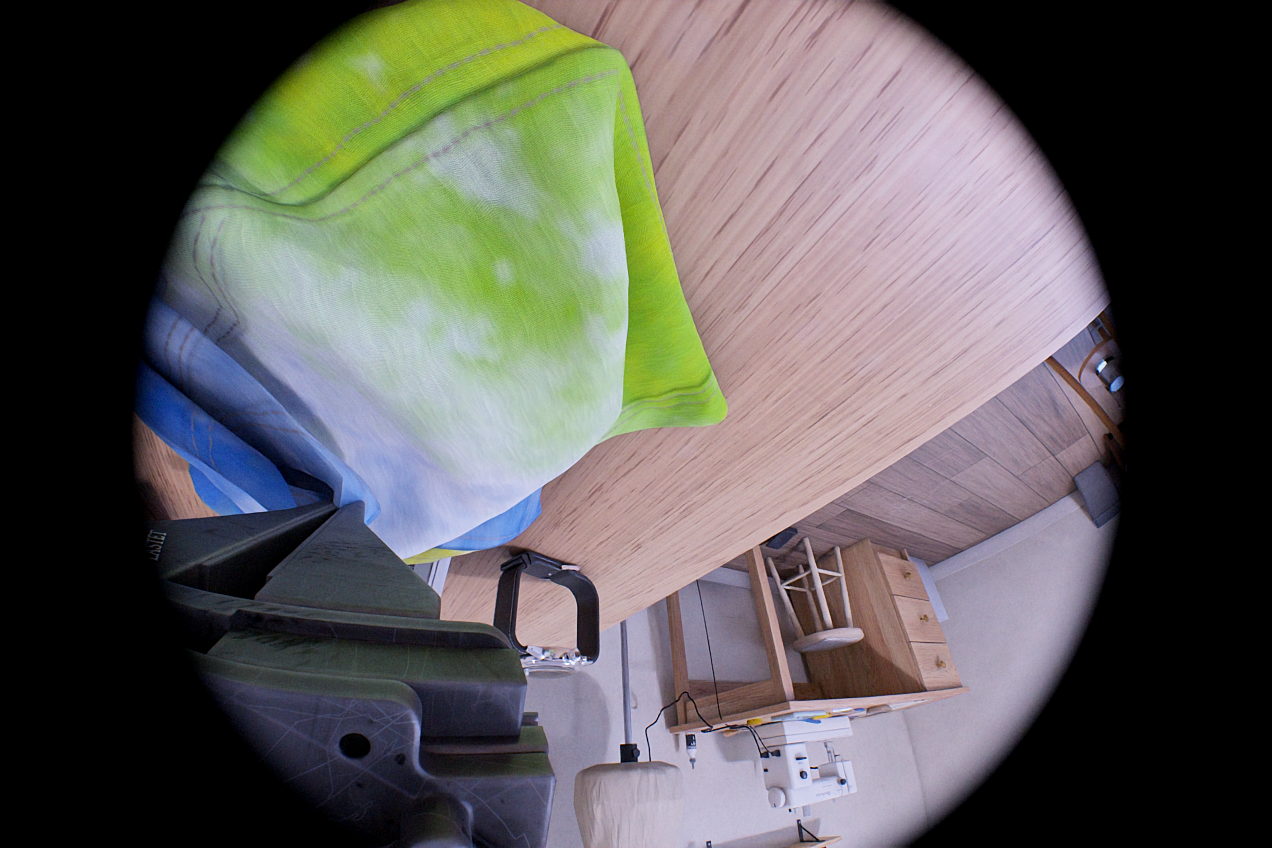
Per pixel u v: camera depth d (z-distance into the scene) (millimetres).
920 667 1651
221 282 72
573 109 70
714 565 274
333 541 68
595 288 95
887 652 1786
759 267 118
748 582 2258
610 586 293
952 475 1671
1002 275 120
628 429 162
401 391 96
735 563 2195
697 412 144
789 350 141
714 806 1471
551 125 71
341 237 86
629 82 80
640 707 1572
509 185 81
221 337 101
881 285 123
